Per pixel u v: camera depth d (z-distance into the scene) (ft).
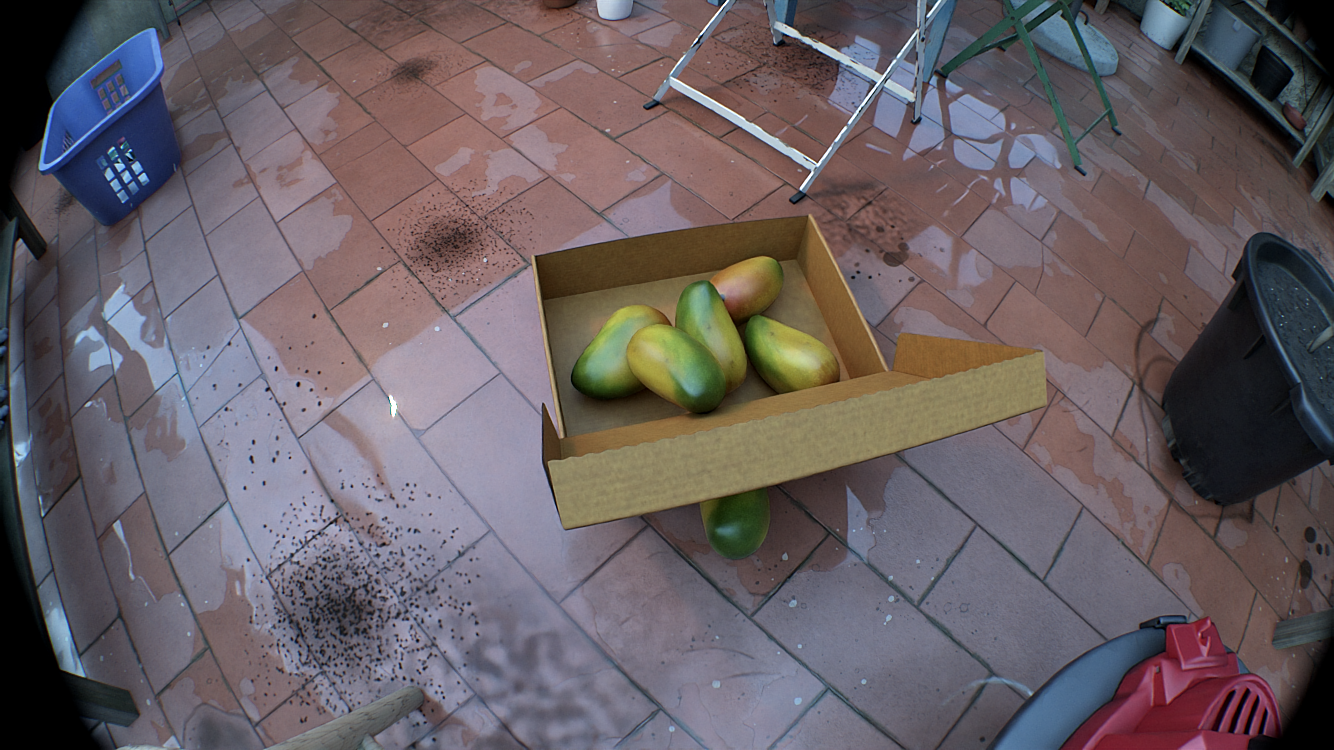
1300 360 1.906
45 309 2.752
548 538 2.375
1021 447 2.703
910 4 5.242
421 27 4.491
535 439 2.597
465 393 2.690
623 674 2.110
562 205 3.335
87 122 3.330
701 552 2.387
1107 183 3.955
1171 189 4.095
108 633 1.798
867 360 2.642
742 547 2.052
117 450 2.317
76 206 3.336
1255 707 1.015
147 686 1.724
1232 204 4.199
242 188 3.378
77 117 3.190
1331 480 2.628
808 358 2.481
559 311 2.945
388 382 2.691
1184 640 1.233
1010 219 3.560
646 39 4.373
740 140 3.725
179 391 2.551
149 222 3.211
